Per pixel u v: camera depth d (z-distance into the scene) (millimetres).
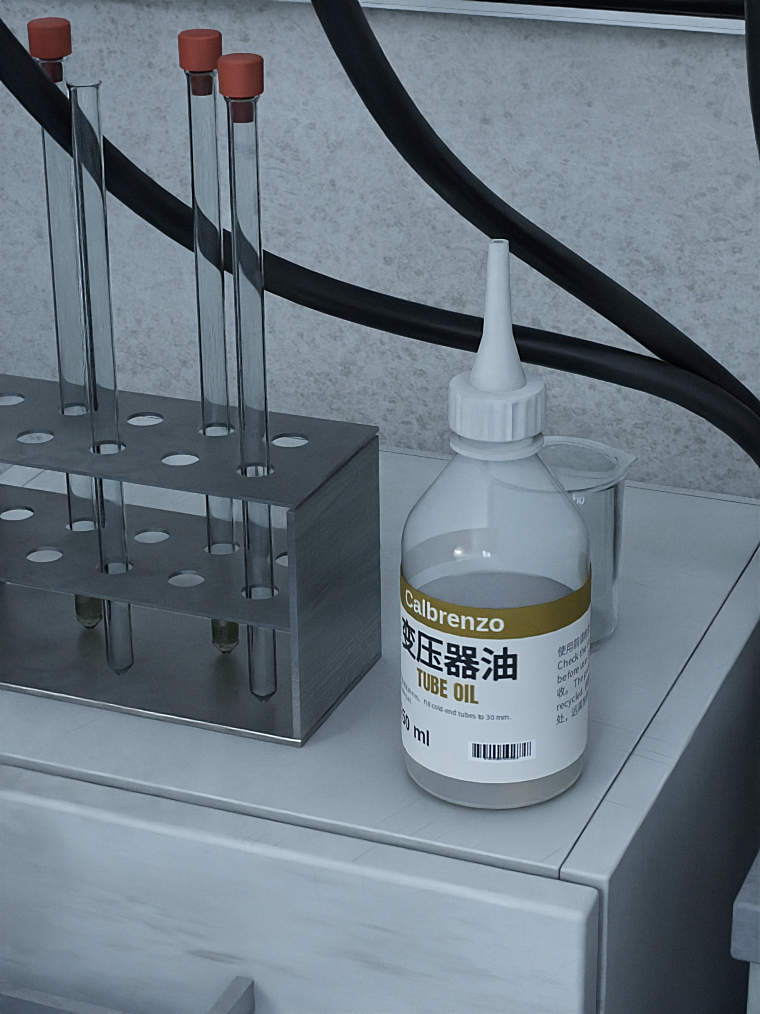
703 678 824
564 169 969
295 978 743
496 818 739
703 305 968
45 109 750
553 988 705
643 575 903
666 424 995
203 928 750
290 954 740
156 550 822
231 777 765
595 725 794
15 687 820
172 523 843
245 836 734
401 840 731
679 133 944
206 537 832
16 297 1099
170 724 798
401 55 977
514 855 719
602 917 713
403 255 1013
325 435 800
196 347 1071
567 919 694
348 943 729
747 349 968
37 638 853
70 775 773
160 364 1082
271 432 803
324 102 999
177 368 1080
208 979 757
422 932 716
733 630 859
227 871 737
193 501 974
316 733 791
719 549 924
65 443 796
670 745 781
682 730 790
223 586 794
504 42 958
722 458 991
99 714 805
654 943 780
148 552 820
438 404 1034
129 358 1088
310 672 780
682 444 996
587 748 780
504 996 714
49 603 879
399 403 1041
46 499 865
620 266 976
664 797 762
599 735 788
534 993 709
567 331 997
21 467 1011
